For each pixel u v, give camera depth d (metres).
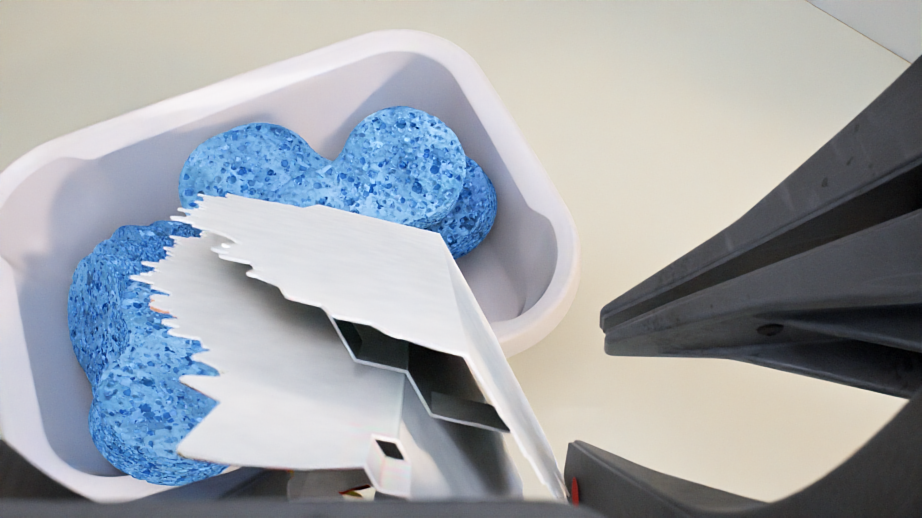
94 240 0.547
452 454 0.110
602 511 0.120
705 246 0.142
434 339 0.080
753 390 0.553
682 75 0.689
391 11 0.722
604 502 0.119
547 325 0.441
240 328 0.110
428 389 0.118
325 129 0.568
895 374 0.152
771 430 0.540
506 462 0.185
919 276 0.110
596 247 0.607
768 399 0.550
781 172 0.642
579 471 0.137
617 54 0.700
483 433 0.168
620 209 0.623
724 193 0.631
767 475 0.525
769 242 0.133
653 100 0.676
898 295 0.113
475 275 0.587
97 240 0.549
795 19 0.722
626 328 0.154
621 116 0.667
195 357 0.091
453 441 0.118
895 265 0.113
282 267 0.103
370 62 0.535
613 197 0.628
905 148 0.115
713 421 0.542
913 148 0.114
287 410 0.080
